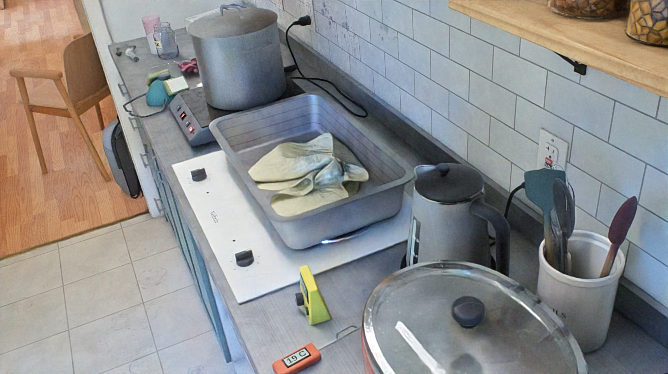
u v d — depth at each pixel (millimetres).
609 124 968
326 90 1933
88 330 2446
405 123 1593
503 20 811
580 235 1002
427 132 1530
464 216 1026
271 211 1207
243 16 1709
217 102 1745
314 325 1103
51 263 2838
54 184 3447
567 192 818
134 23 2608
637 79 642
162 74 1989
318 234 1248
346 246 1271
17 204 3306
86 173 3516
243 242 1317
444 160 1463
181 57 2332
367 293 1158
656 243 955
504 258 1010
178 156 1680
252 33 1630
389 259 1234
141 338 2380
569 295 932
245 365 2064
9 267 2844
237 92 1707
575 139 1049
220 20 1699
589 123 1007
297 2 2099
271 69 1721
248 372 2038
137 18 2604
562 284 930
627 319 1043
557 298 950
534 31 763
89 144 3304
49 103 3275
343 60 1884
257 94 1723
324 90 1940
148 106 1981
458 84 1332
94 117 4152
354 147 1498
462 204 1016
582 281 905
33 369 2301
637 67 637
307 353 1024
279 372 999
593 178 1038
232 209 1426
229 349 2051
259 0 2501
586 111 1005
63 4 6734
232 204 1444
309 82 2015
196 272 2176
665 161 891
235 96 1714
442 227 1037
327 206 1202
